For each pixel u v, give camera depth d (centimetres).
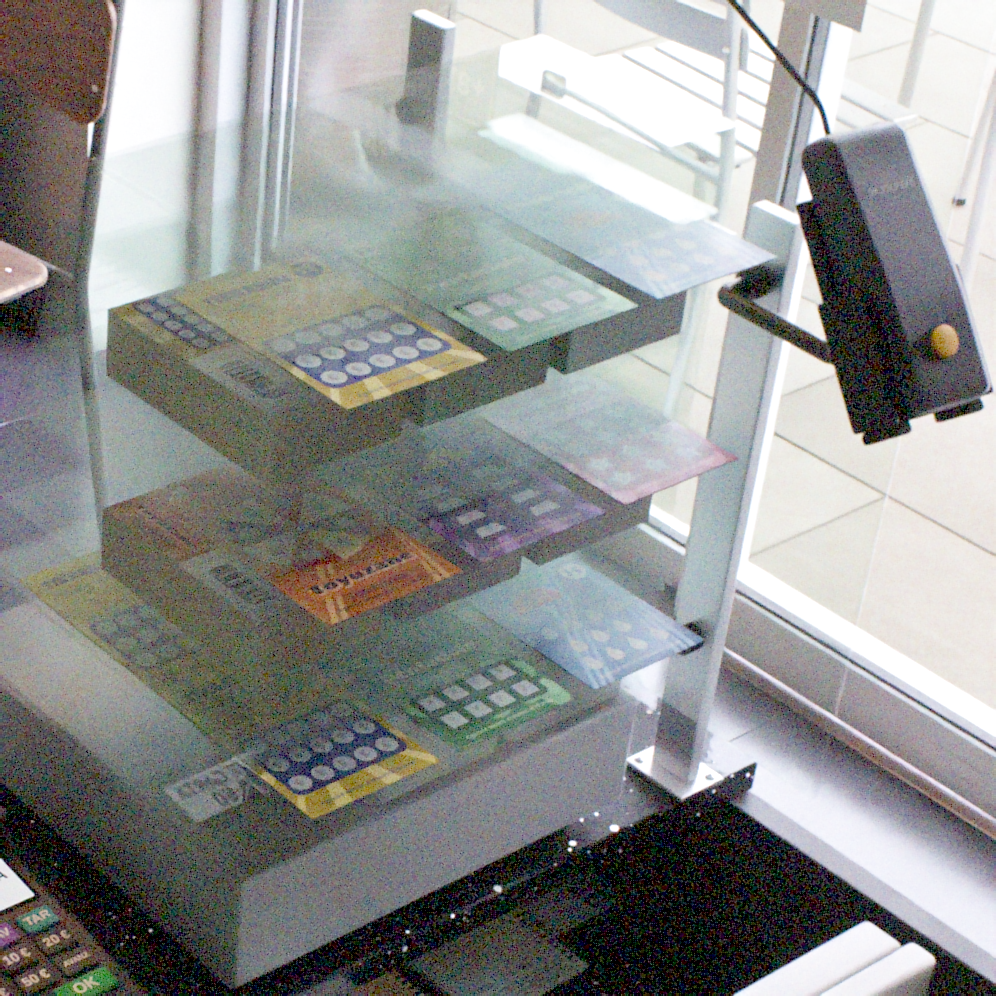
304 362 106.4
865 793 318.8
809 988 132.5
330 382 105.1
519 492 119.0
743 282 124.1
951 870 306.8
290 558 113.7
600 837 138.5
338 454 111.7
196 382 111.6
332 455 111.5
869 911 138.6
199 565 117.8
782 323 120.7
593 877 155.5
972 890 303.9
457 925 133.6
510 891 135.2
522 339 108.7
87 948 125.4
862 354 110.1
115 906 132.5
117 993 123.2
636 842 140.7
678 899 151.4
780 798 317.4
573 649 127.4
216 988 127.6
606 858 139.5
